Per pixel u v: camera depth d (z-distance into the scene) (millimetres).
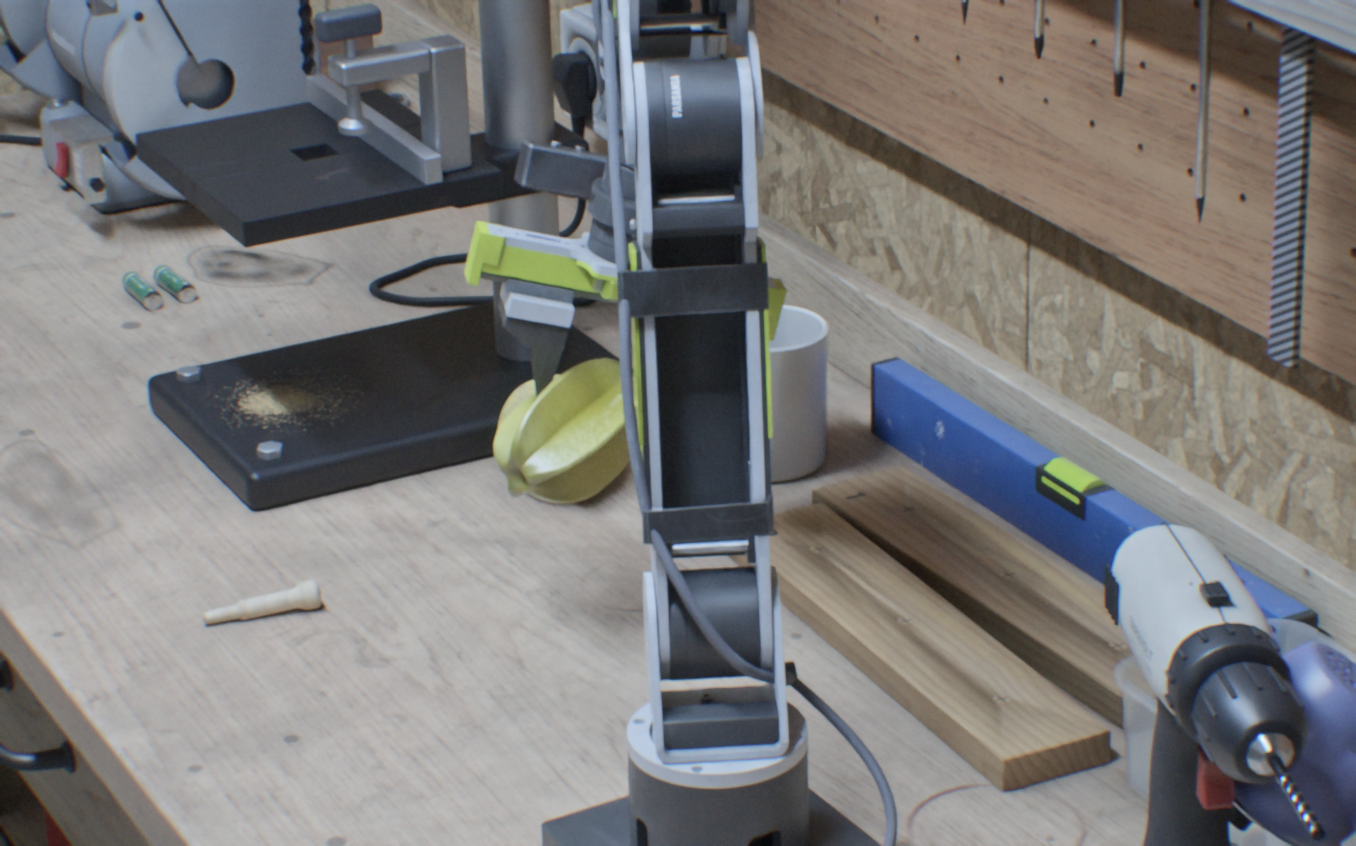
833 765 1929
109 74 2656
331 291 2610
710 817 1764
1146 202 2036
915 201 2336
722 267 1746
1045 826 1862
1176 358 2093
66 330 2552
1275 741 1487
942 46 2207
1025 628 2029
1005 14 2131
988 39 2155
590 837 1833
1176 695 1538
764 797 1767
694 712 1770
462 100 2231
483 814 1889
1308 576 1985
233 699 2018
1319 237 1891
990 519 2214
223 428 2309
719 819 1765
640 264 1745
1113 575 1640
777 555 2126
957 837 1854
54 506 2270
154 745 1970
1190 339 2075
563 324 2012
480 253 1998
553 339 2018
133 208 2789
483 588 2143
